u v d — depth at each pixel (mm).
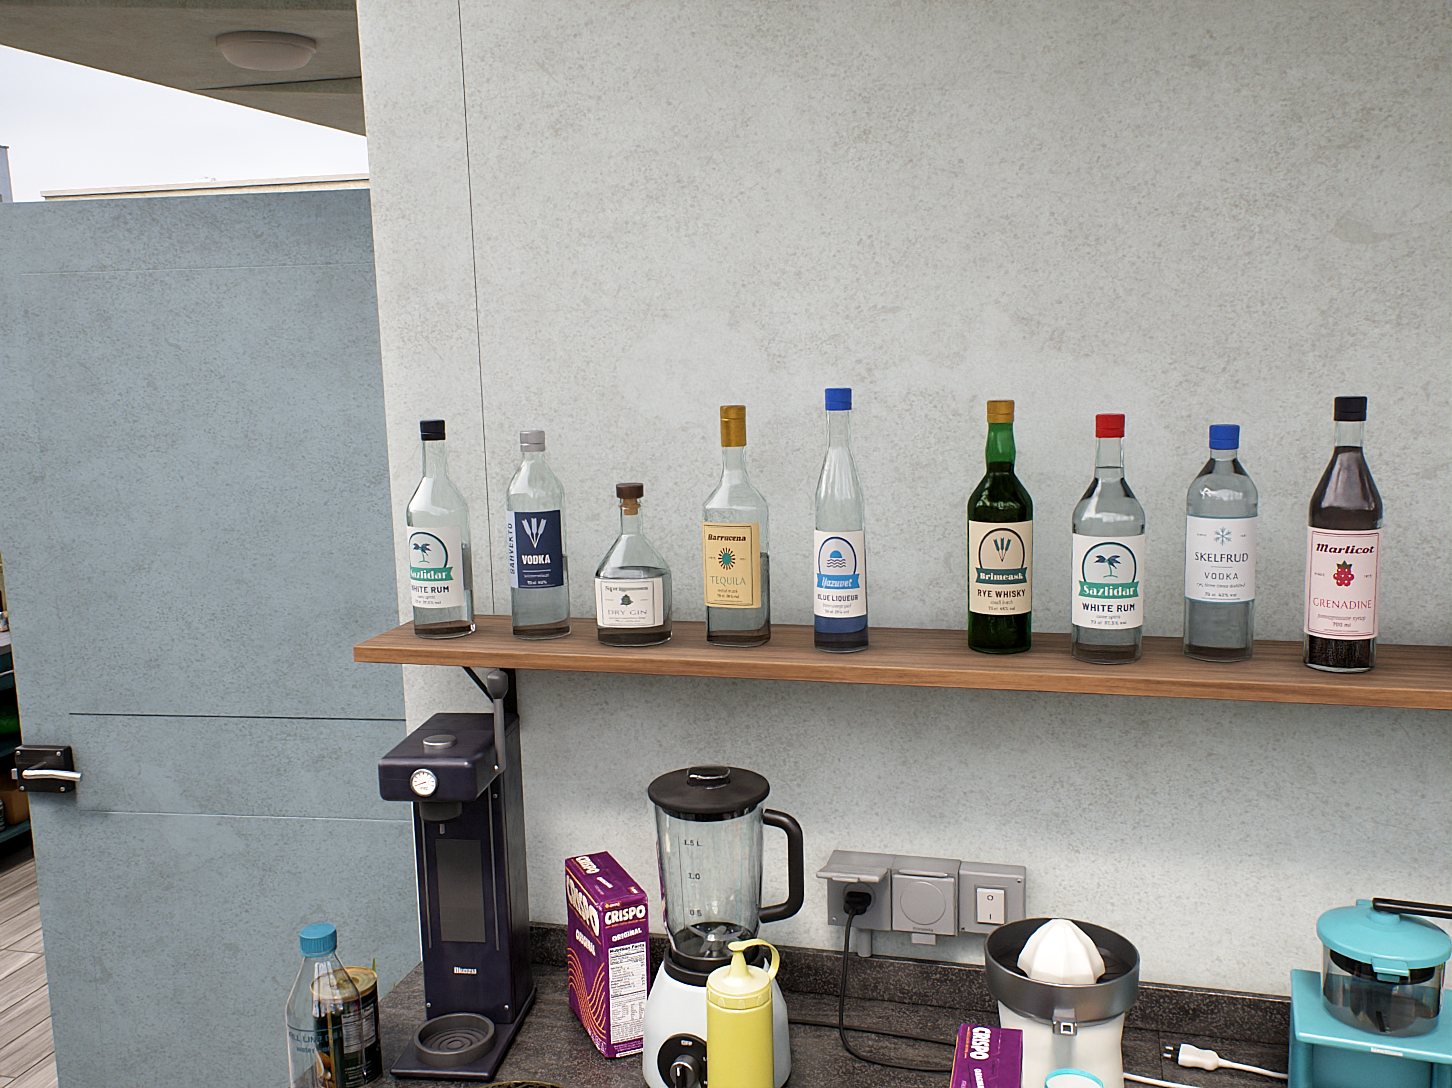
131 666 2643
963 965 1831
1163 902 1760
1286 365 1618
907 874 1782
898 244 1714
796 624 1822
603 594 1705
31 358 2571
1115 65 1615
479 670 1967
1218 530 1536
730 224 1766
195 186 10741
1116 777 1750
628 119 1779
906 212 1705
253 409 2516
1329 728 1672
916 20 1665
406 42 1842
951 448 1737
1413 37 1531
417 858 1774
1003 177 1668
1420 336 1577
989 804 1800
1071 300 1670
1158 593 1699
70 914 2758
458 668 1976
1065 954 1517
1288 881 1714
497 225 1850
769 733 1865
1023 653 1631
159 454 2561
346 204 2428
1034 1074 1520
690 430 1825
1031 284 1679
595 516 1881
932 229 1700
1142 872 1761
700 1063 1585
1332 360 1605
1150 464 1677
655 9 1747
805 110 1718
